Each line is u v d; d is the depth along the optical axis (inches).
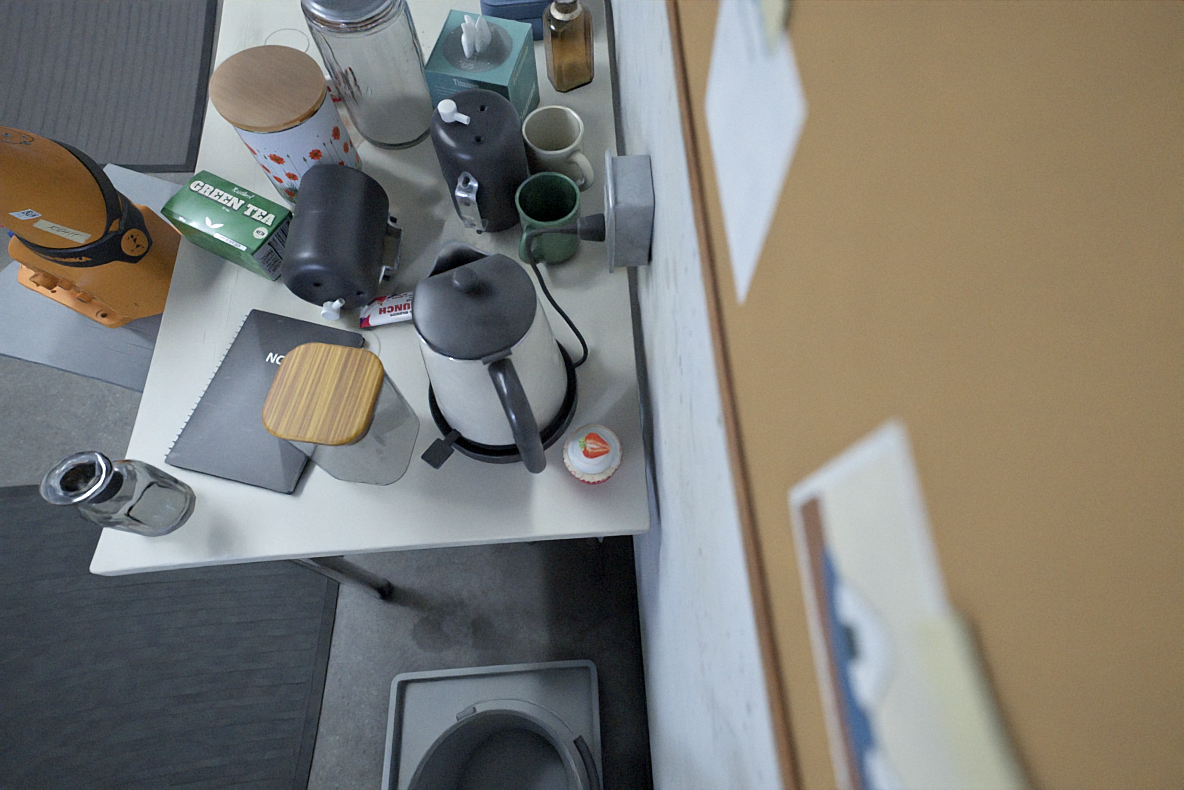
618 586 56.70
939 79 4.62
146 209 39.74
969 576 4.56
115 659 55.25
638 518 29.77
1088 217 3.40
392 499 30.32
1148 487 3.19
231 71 32.46
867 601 6.17
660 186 23.42
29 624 56.61
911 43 4.97
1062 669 3.83
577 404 32.11
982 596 4.44
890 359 5.47
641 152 29.50
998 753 4.35
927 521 5.05
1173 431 3.06
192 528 29.96
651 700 43.94
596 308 34.35
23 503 60.54
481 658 54.60
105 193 35.79
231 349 33.08
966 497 4.52
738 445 10.77
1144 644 3.34
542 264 35.53
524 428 23.67
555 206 35.45
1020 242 3.86
